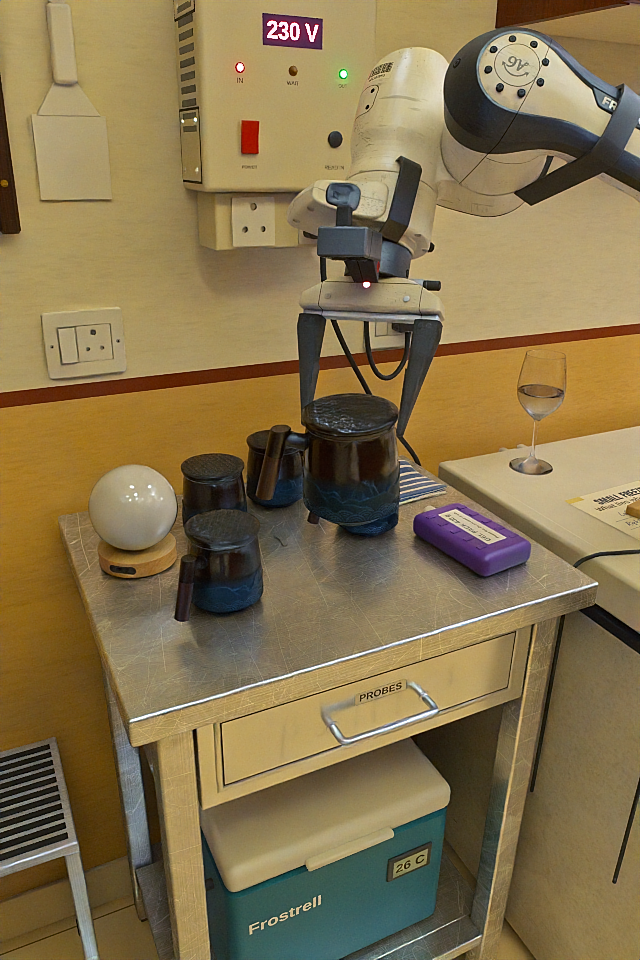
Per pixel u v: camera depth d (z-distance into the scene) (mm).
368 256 588
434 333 640
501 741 1078
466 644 872
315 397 1226
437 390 1331
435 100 656
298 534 1050
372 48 943
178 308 1071
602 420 1550
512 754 1058
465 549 959
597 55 1218
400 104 645
